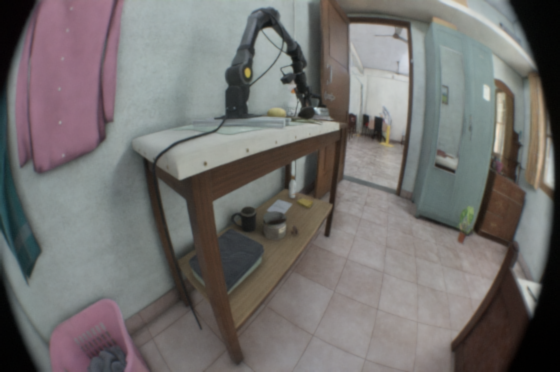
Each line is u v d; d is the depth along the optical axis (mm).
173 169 260
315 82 1777
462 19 550
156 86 561
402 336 580
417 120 1666
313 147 771
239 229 1029
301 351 641
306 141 697
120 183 512
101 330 353
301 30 1349
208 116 825
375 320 719
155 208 605
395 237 1325
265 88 1136
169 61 574
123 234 541
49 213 221
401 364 451
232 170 397
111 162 465
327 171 2015
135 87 484
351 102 8084
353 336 670
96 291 406
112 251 495
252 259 724
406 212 1683
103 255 455
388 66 5781
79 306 306
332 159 2047
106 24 253
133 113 507
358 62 5728
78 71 228
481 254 774
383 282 937
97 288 413
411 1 937
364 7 1496
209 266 368
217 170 360
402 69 5447
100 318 366
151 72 523
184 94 683
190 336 657
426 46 1204
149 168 546
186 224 832
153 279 685
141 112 536
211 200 345
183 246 832
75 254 330
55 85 156
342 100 1963
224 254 735
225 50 797
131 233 576
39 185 172
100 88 338
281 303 889
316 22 1560
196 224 331
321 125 717
